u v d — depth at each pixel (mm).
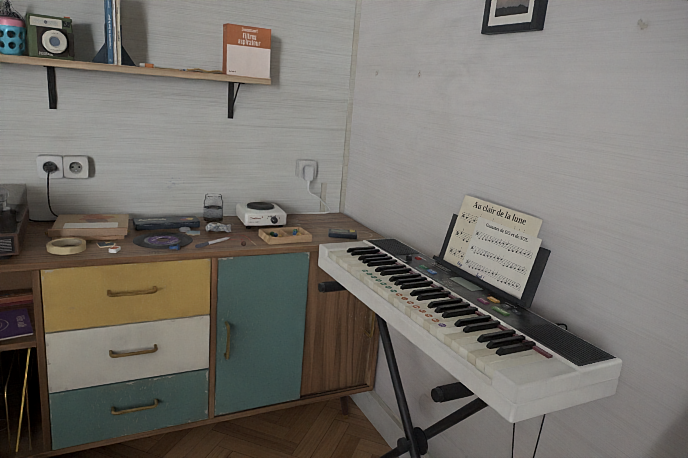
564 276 1173
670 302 960
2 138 1607
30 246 1454
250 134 1936
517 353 957
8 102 1589
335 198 2160
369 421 2015
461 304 1136
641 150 999
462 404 1521
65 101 1653
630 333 1034
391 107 1813
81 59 1641
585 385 917
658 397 988
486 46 1373
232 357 1669
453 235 1399
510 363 918
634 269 1021
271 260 1639
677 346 952
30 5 1550
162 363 1566
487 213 1308
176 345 1570
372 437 1924
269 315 1687
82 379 1475
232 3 1790
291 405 1811
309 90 1990
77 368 1461
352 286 1339
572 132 1139
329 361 1859
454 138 1507
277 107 1953
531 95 1240
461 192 1487
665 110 955
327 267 1474
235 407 1723
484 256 1286
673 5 936
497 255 1251
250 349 1690
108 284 1437
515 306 1157
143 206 1838
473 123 1430
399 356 1829
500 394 871
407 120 1725
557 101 1172
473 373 931
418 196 1684
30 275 1717
